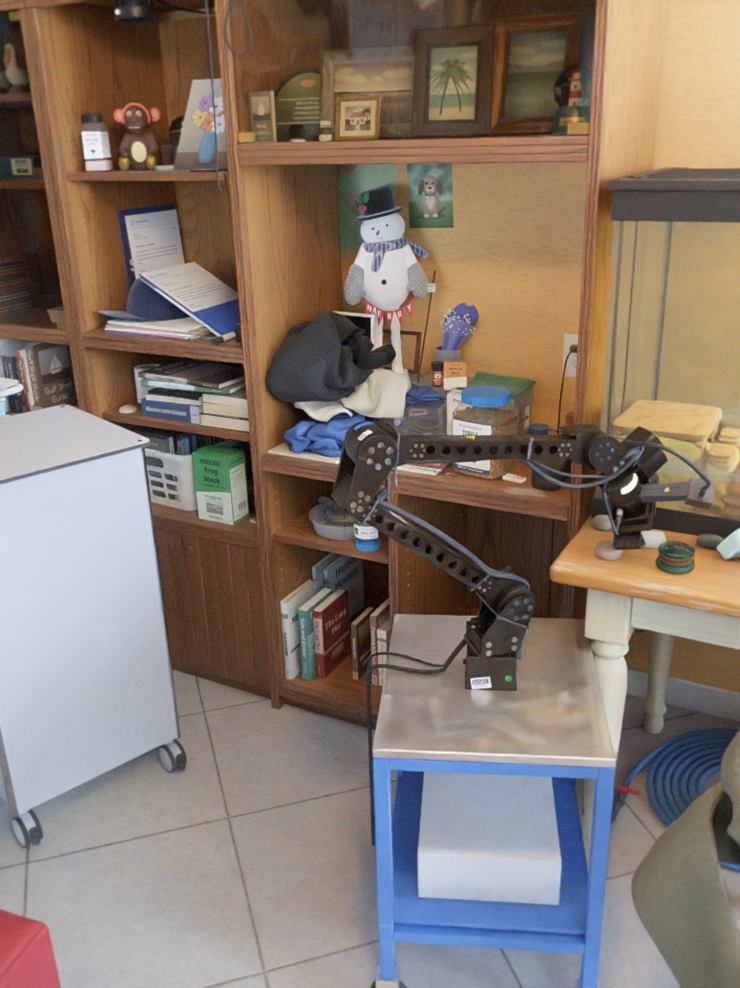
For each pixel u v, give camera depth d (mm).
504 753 1454
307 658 2552
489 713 1554
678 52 2021
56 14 2234
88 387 2510
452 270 2440
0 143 2841
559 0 2044
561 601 2556
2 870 2050
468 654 1606
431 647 1755
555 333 2366
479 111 1886
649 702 2421
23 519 1911
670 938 1434
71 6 2270
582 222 2241
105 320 2530
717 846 1415
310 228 2364
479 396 2072
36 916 1926
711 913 1361
